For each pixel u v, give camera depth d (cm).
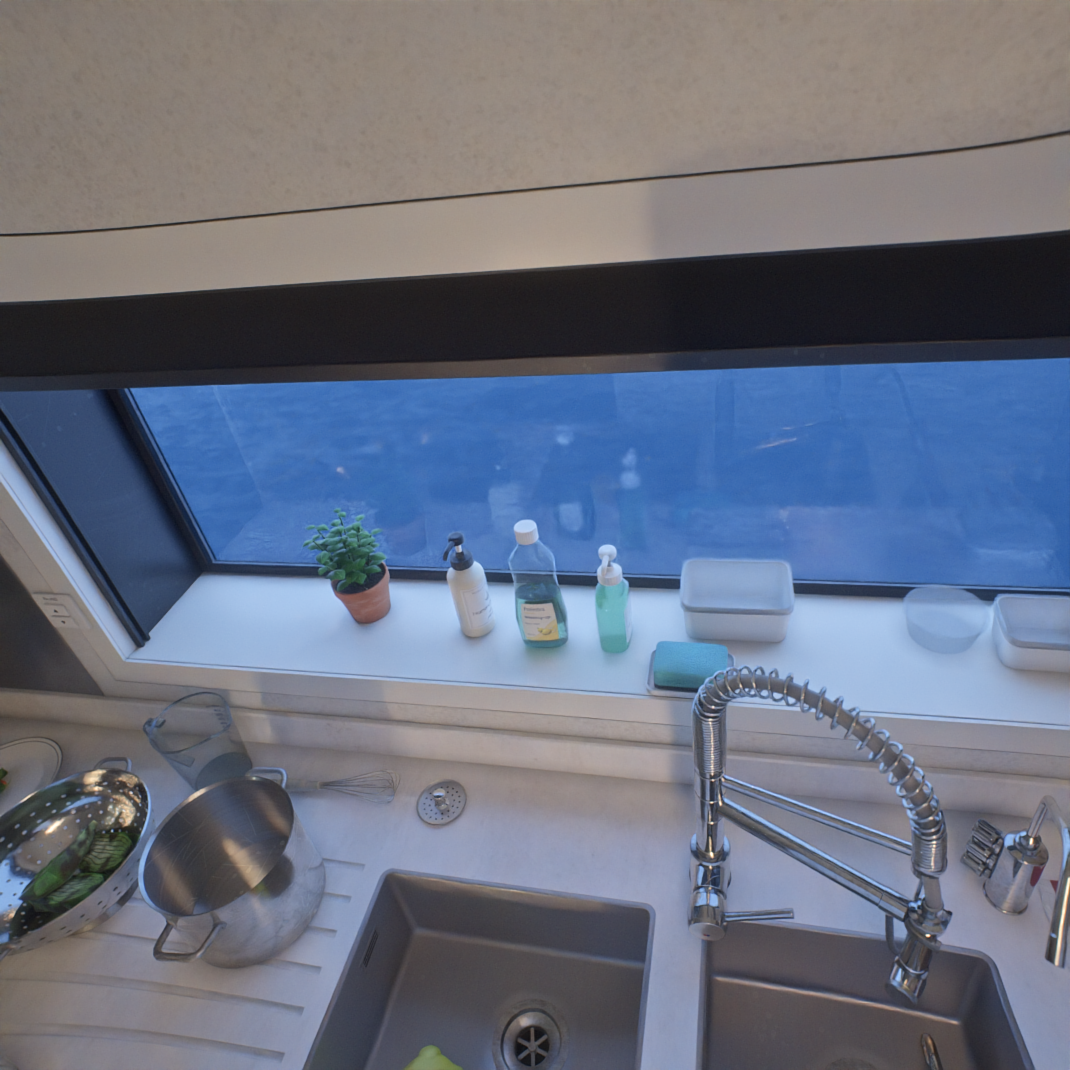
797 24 56.8
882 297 71.7
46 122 73.9
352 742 128.0
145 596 134.0
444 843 113.2
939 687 102.5
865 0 55.3
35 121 74.1
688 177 64.7
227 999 99.2
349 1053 100.7
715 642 114.8
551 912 107.6
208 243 77.9
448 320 82.5
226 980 100.9
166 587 139.0
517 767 122.6
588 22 59.4
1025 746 98.0
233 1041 94.8
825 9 56.0
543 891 105.1
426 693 117.6
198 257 79.1
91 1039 98.3
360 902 107.3
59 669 135.1
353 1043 101.7
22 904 110.9
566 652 117.2
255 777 108.1
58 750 136.7
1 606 126.4
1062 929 66.1
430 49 62.9
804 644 112.2
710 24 57.9
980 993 94.2
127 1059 95.6
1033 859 88.4
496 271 76.1
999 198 60.9
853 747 105.1
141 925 108.9
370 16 62.3
